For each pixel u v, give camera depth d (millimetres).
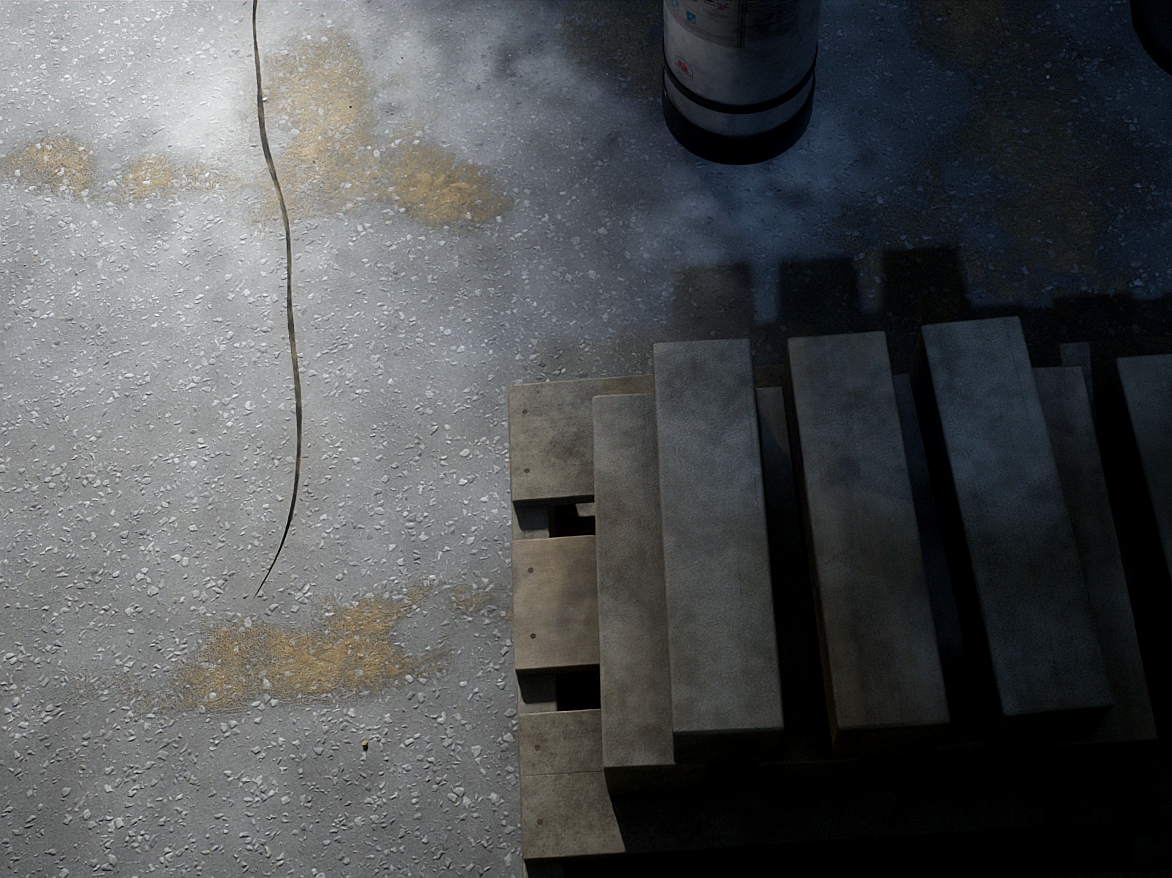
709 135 1798
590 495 1499
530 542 1479
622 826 1346
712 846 1333
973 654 1275
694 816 1346
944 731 1213
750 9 1604
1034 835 1439
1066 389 1419
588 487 1503
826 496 1287
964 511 1273
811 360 1349
